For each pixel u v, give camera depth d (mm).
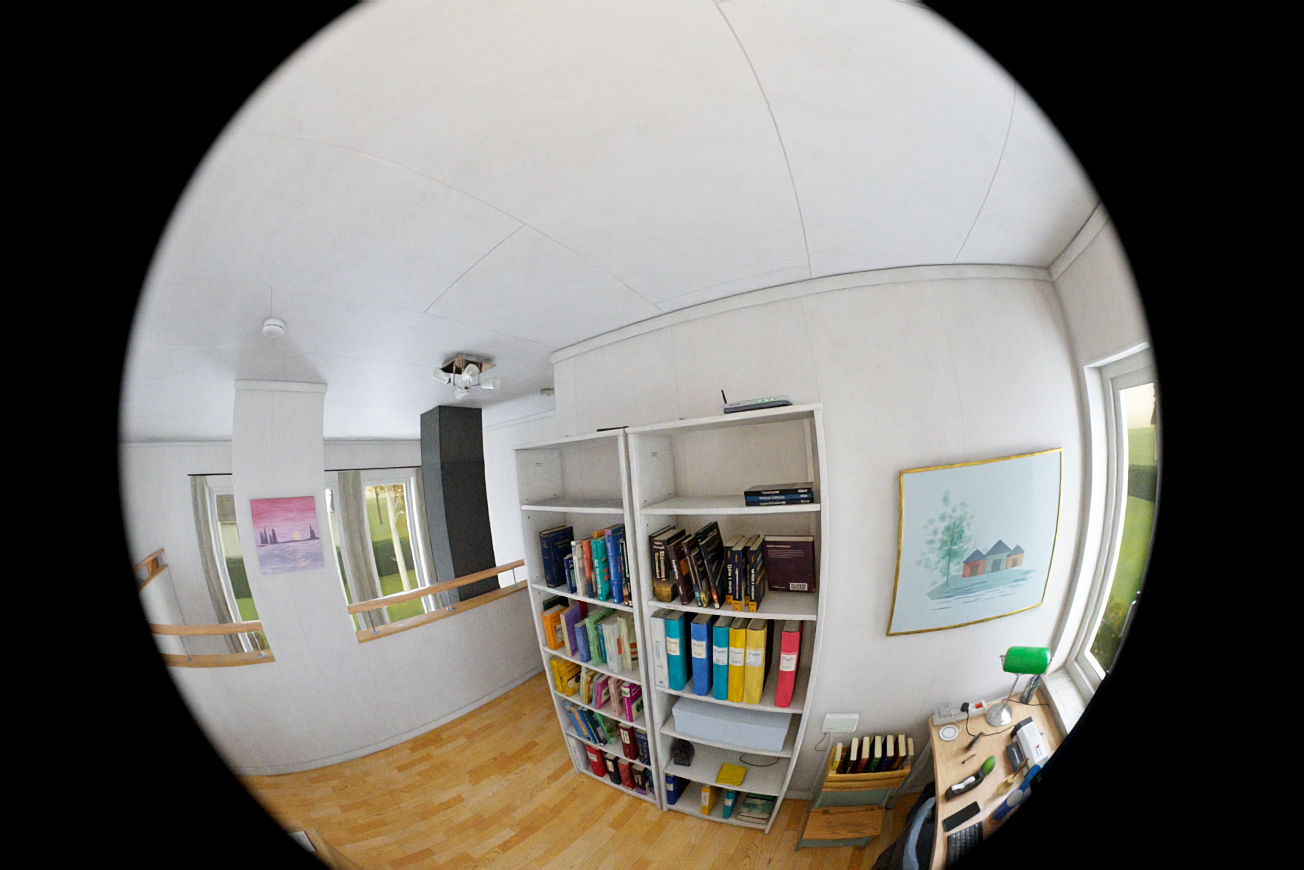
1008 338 568
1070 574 323
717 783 850
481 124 322
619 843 730
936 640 701
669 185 564
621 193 584
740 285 1050
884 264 794
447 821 649
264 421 944
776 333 1061
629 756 1078
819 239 731
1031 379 519
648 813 953
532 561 1364
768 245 793
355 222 423
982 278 598
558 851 637
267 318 539
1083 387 316
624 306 1186
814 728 910
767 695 848
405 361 1354
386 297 778
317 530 1192
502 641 2229
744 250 828
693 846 680
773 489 833
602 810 978
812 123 337
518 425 3655
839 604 933
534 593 1343
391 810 535
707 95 315
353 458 3585
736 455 1150
